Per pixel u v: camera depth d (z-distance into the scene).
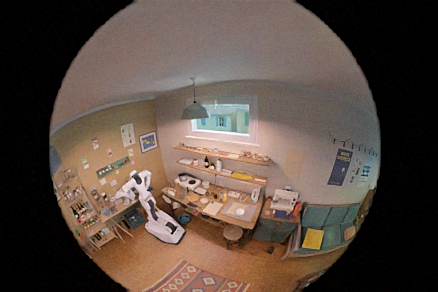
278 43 0.340
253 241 1.624
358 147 0.679
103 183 1.483
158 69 0.727
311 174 1.312
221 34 0.344
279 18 0.143
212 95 1.733
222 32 0.326
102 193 1.384
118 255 0.842
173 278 0.838
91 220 0.900
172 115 2.269
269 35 0.291
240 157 1.688
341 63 0.166
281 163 1.532
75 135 0.850
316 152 1.206
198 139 2.080
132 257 0.988
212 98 1.751
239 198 1.844
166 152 2.731
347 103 0.682
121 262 0.711
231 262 1.248
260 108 1.461
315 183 1.295
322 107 0.990
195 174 2.453
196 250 1.514
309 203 1.403
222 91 1.637
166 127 2.465
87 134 1.127
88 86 0.368
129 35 0.180
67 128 0.622
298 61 0.471
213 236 1.835
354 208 0.595
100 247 0.693
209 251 1.502
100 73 0.336
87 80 0.283
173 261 1.212
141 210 2.072
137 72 0.642
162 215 1.881
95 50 0.111
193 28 0.279
